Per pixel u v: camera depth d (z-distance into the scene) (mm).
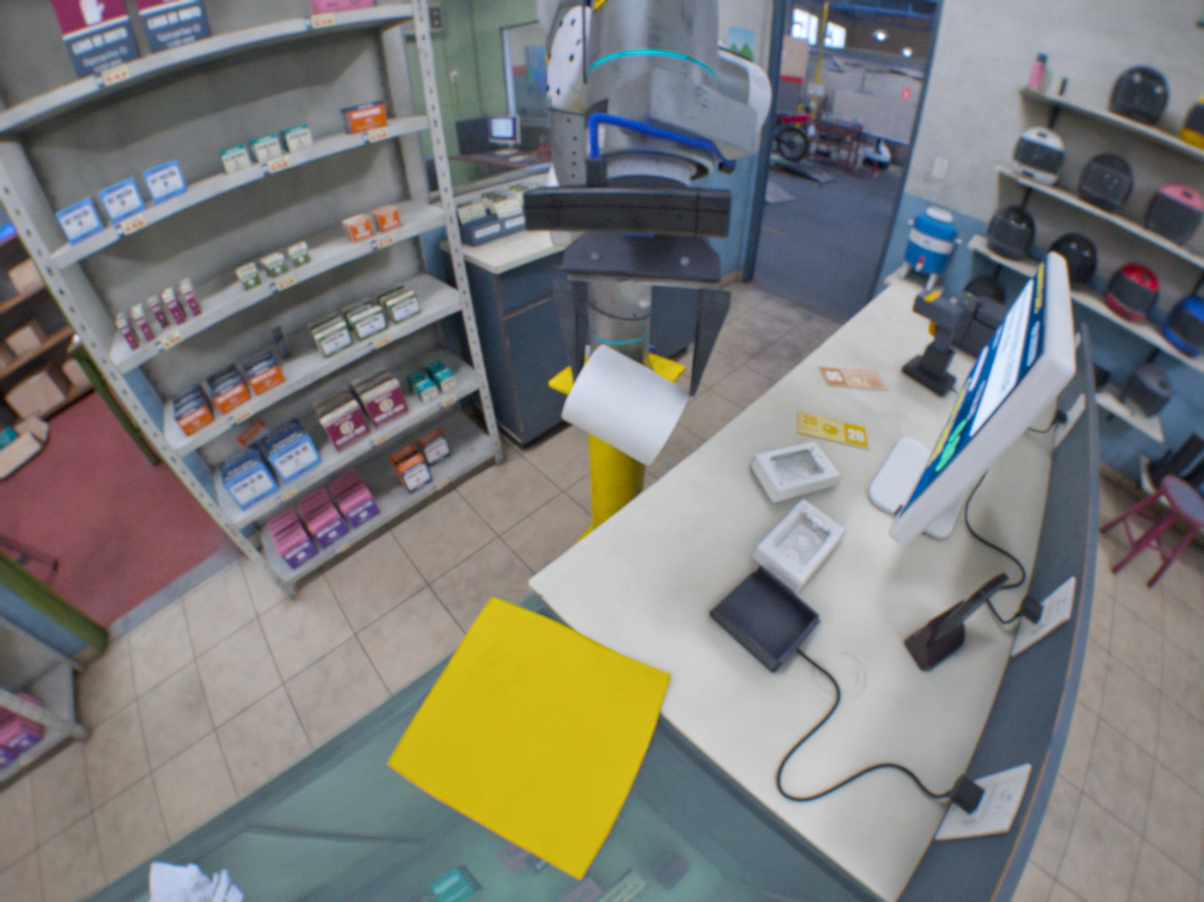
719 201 231
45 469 2128
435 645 1464
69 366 2538
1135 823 725
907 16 10040
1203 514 1060
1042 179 1342
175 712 1191
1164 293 1237
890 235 2298
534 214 263
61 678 1106
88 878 713
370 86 1148
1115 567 1394
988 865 233
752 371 2504
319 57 990
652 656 535
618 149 272
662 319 2229
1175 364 1305
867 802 383
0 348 2079
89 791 914
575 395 348
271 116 1004
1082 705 1062
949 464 422
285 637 1453
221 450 1428
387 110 1243
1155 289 1153
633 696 497
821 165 7400
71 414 2595
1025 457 736
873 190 6181
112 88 620
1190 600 1212
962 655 487
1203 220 962
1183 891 513
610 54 252
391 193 1419
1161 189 983
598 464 1169
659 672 513
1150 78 784
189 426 1047
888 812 371
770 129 2528
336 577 1646
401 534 1795
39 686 1060
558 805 412
